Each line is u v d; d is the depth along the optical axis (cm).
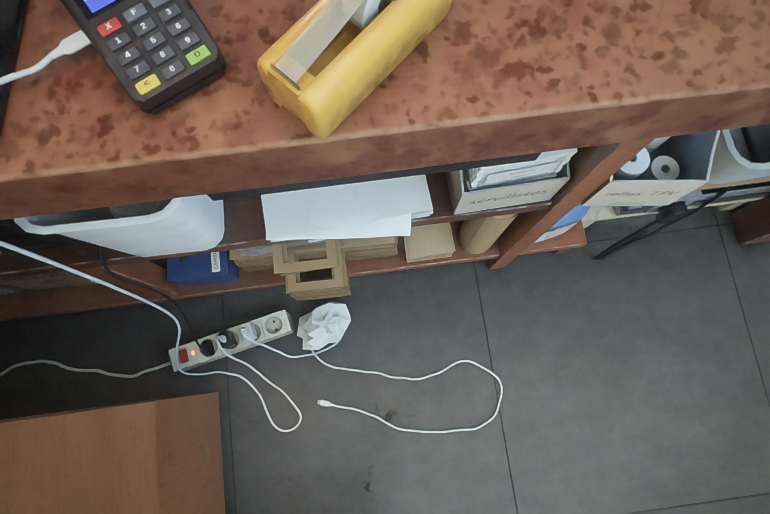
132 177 38.9
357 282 117.9
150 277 91.8
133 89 35.4
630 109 38.7
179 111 37.6
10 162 36.8
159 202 60.1
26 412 111.9
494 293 117.2
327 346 114.7
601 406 111.7
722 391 112.3
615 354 114.1
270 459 109.6
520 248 98.4
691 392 112.2
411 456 109.6
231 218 72.3
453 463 109.3
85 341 115.2
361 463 109.3
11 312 103.6
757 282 117.5
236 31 39.0
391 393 112.5
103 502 47.0
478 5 39.5
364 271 105.2
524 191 66.8
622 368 113.4
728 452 109.5
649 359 113.8
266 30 39.0
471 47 38.7
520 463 109.2
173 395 112.6
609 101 37.7
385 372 113.4
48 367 114.0
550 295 117.0
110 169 37.1
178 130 37.3
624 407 111.6
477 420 111.2
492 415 111.4
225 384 113.0
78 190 39.9
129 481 51.9
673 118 41.4
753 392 112.2
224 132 37.2
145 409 57.3
